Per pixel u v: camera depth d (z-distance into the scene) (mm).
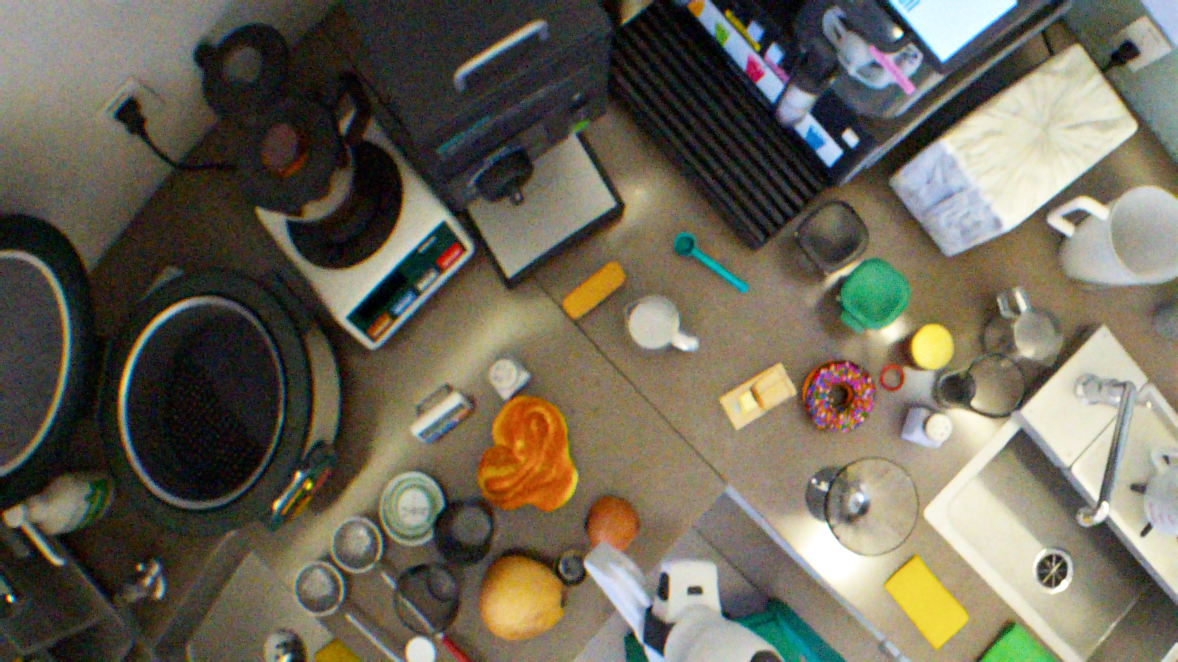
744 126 1187
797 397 1327
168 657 979
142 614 875
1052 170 1209
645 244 1195
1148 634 1755
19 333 540
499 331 1113
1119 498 1583
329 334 992
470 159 718
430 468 1087
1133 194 1365
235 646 1088
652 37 1104
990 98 1168
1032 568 1755
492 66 618
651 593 1016
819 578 1950
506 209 1061
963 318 1431
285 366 821
